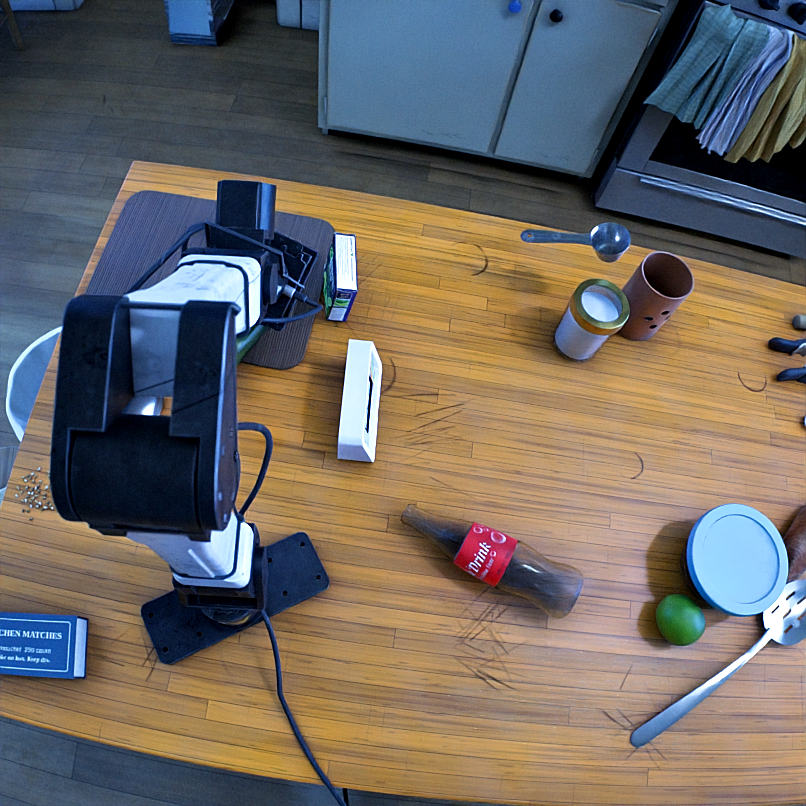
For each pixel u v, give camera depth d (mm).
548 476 787
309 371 801
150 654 650
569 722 678
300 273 704
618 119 1699
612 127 1729
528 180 1998
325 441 769
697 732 687
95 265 821
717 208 1834
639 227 1985
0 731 1219
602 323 763
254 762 623
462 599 717
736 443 840
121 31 2073
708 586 689
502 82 1633
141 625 660
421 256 889
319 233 878
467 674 686
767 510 807
